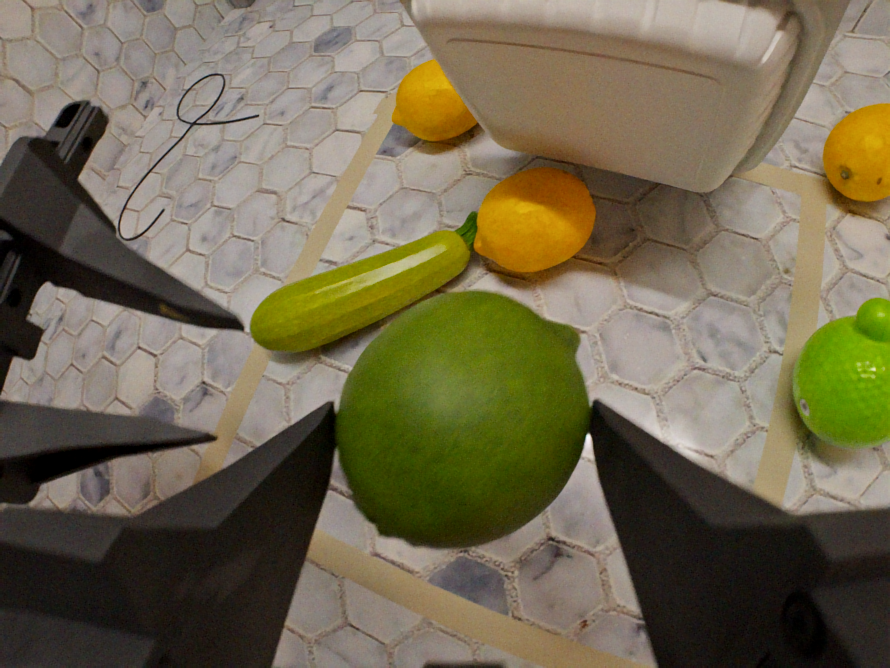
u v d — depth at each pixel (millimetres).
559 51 174
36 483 127
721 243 306
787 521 55
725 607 63
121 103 508
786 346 272
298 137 445
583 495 277
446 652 263
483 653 258
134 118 533
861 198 265
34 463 127
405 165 396
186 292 121
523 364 103
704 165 227
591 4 150
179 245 438
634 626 243
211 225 434
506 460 97
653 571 87
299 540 101
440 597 276
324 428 115
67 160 132
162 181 485
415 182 387
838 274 276
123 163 527
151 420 109
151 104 548
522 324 111
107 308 440
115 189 511
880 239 274
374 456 103
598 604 252
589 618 251
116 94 497
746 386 272
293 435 104
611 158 263
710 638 66
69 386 420
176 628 58
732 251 302
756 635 54
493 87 225
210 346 384
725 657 61
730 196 315
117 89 495
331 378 345
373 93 440
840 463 239
